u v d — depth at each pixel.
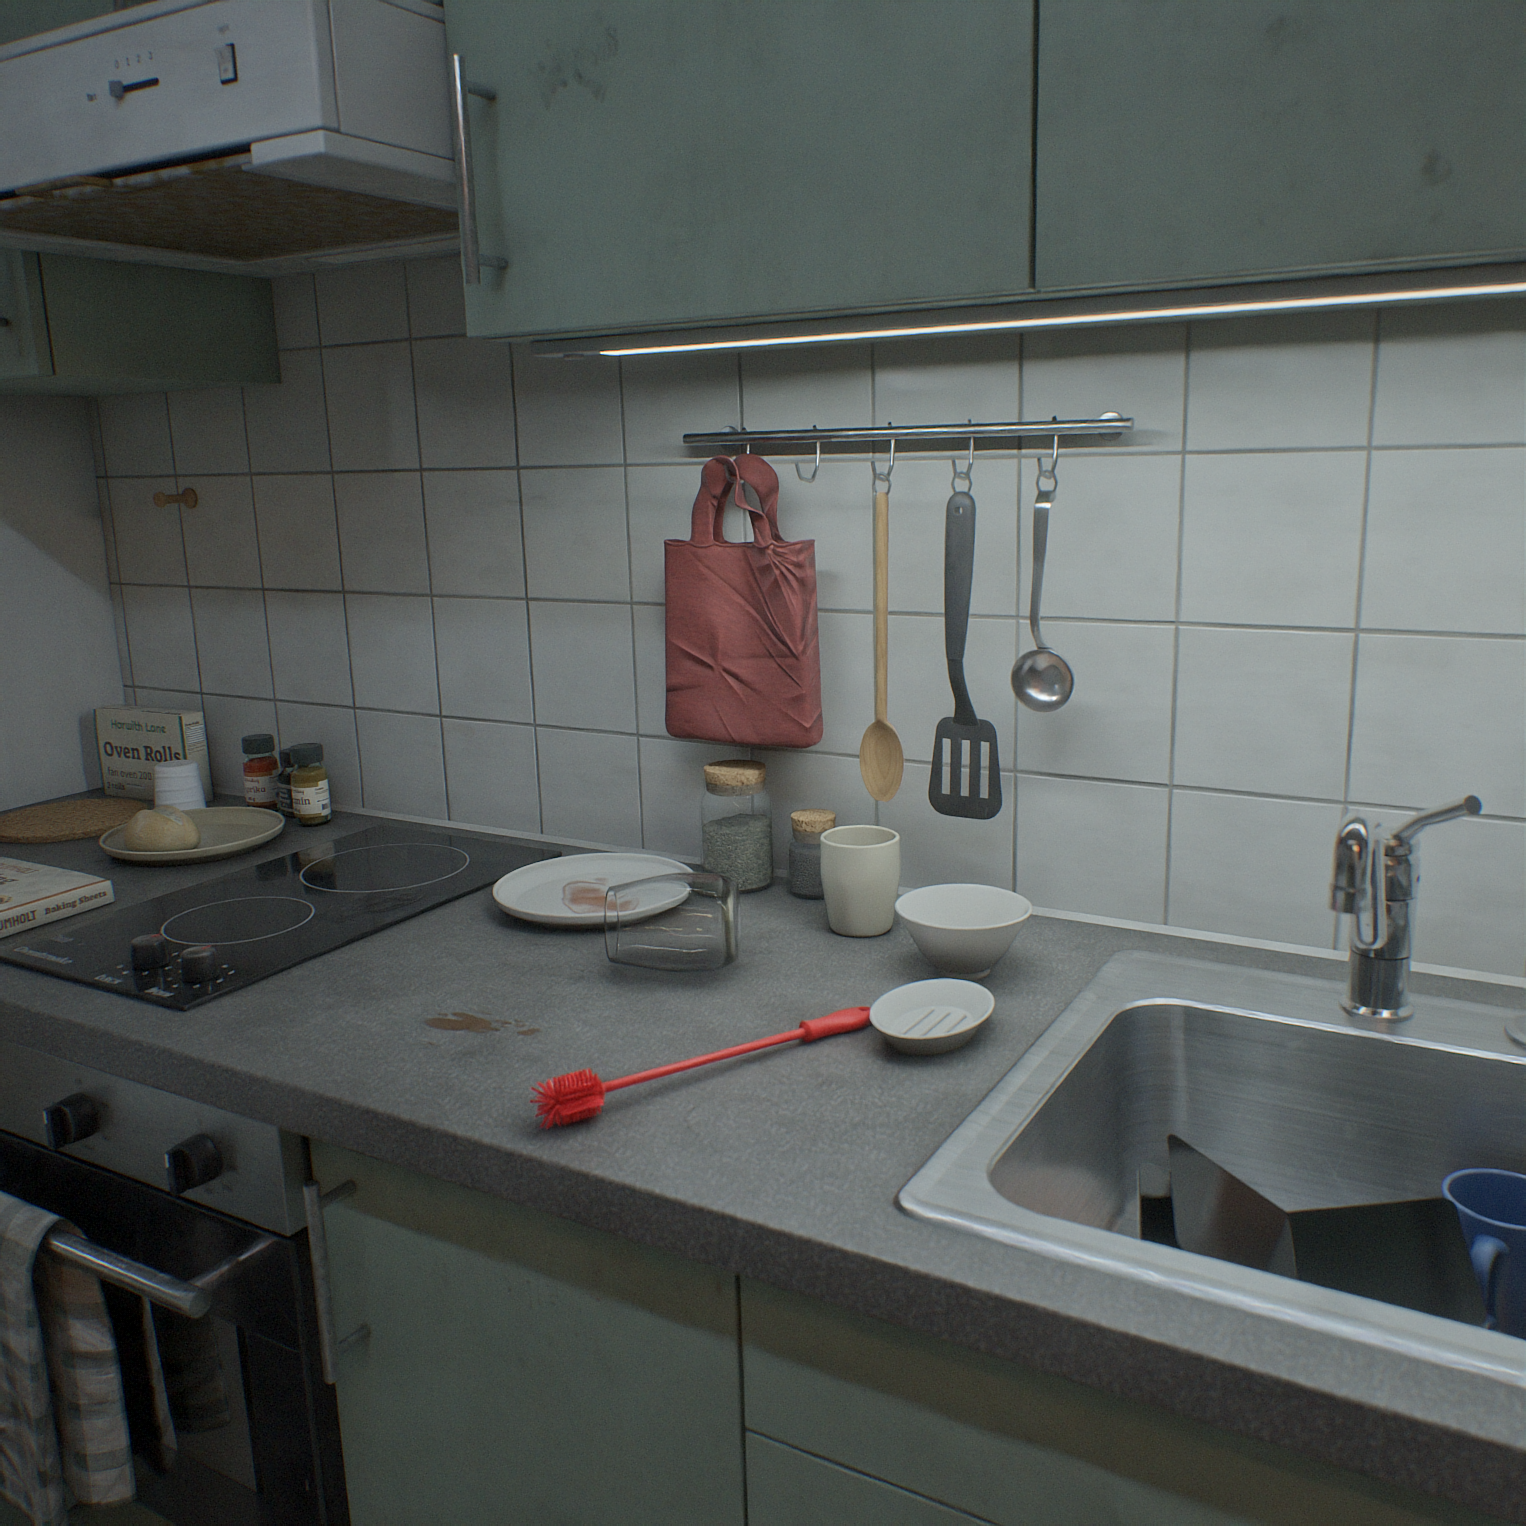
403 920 1.380
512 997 1.180
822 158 0.973
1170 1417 0.756
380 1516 1.145
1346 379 1.125
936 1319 0.773
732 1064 1.040
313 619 1.791
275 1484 1.170
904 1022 1.093
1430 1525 0.695
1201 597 1.218
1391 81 0.791
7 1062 1.250
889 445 1.338
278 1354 1.129
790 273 1.004
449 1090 1.009
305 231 1.385
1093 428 1.194
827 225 0.982
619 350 1.167
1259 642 1.201
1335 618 1.166
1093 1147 1.069
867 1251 0.792
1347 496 1.142
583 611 1.567
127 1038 1.120
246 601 1.849
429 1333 1.064
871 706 1.406
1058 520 1.269
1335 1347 0.698
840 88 0.956
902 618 1.368
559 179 1.087
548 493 1.558
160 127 1.104
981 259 0.931
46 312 1.467
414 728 1.739
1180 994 1.143
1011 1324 0.749
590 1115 0.955
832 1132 0.932
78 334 1.498
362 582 1.733
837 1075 1.017
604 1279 0.956
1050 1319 0.736
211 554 1.866
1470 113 0.775
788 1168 0.887
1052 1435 0.797
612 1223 0.885
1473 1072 1.026
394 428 1.654
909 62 0.929
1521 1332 0.941
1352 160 0.809
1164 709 1.255
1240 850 1.246
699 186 1.026
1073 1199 1.029
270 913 1.400
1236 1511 0.748
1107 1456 0.781
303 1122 1.025
